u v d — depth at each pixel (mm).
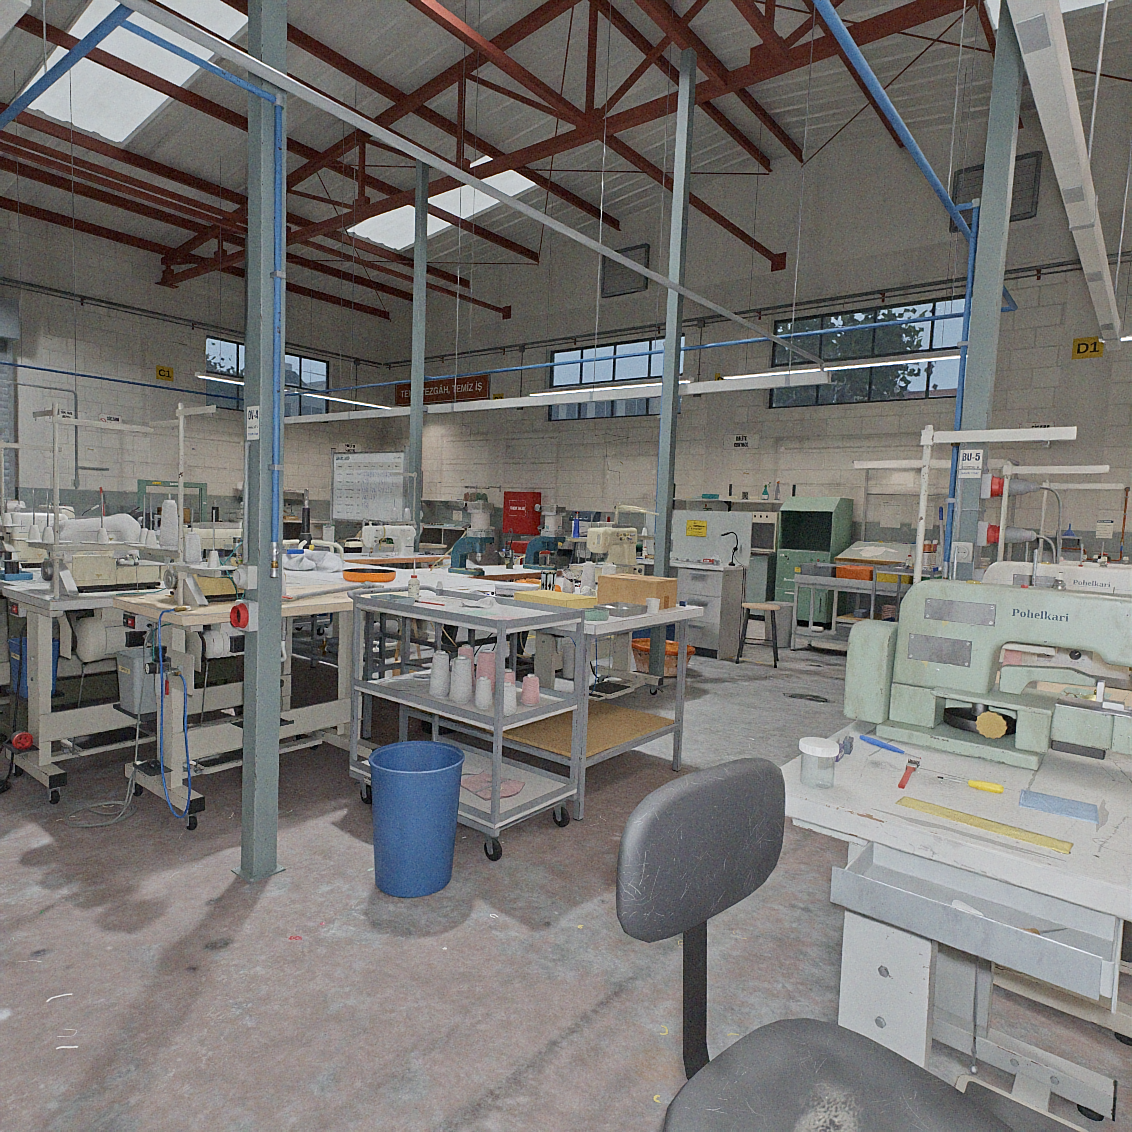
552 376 11471
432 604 2934
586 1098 1523
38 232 9606
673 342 4950
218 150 8389
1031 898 1008
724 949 2058
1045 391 7411
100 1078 1535
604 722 3349
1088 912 970
